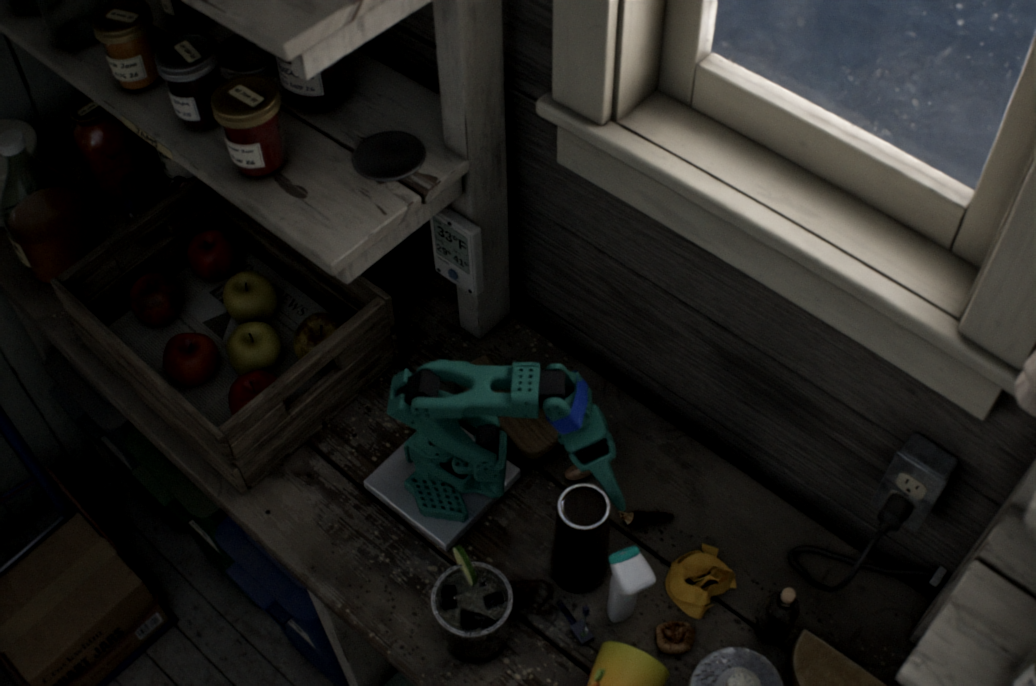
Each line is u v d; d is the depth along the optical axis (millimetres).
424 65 1299
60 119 1801
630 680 1084
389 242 1173
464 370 1116
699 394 1340
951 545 1167
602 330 1405
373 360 1377
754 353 1208
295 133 1223
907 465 1072
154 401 1338
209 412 1375
